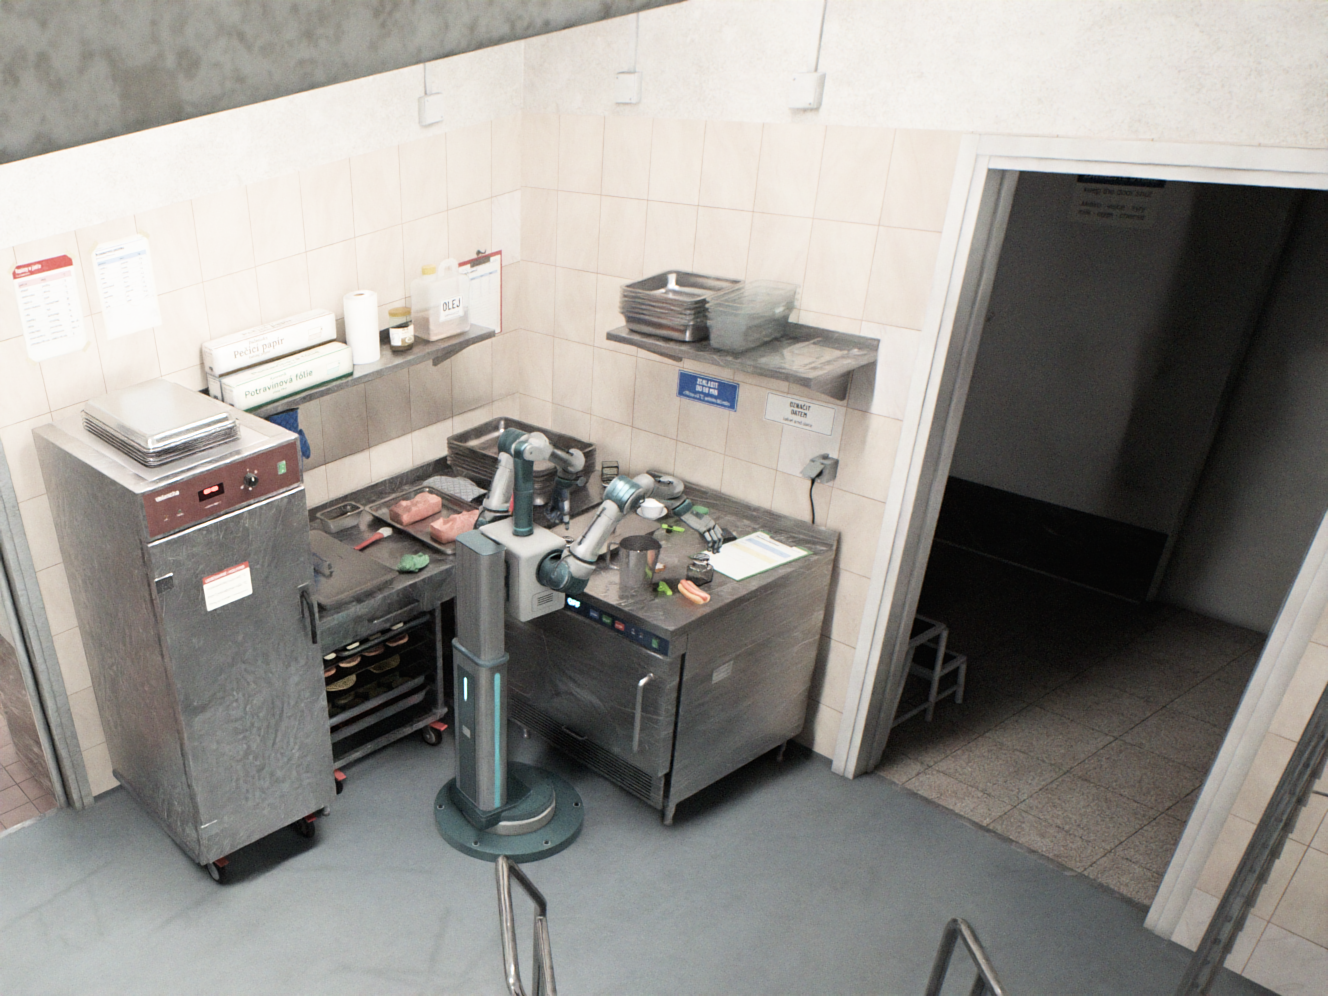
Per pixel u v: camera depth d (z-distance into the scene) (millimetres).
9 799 4826
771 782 4246
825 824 4027
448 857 4159
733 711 3964
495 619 3679
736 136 3602
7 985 3944
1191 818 3237
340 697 4338
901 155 3207
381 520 4468
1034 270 4650
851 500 3757
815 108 3363
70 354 3818
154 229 3776
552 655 4138
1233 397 4339
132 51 213
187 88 221
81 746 4549
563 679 4138
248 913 4067
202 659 3592
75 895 4274
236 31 221
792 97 3367
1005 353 4867
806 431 3798
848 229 3415
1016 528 5112
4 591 4142
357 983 3732
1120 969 3366
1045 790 4012
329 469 4568
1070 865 3717
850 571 3865
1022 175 4554
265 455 3383
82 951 4028
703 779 4062
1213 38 2555
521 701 4459
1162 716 4241
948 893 3693
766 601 3770
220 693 3690
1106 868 3686
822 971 3511
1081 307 4559
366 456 4634
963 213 3120
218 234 3896
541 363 4714
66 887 4318
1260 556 4464
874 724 4093
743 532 4019
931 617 4971
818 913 3701
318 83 235
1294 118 2493
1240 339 4168
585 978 3617
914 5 3036
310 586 3681
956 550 5389
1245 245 4051
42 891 4318
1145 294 4360
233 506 3405
